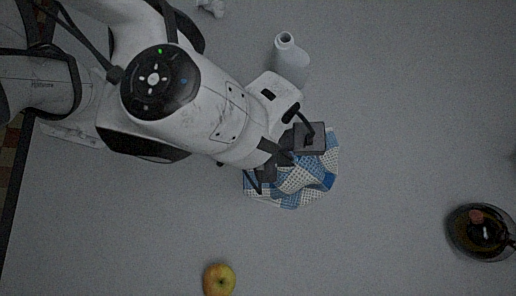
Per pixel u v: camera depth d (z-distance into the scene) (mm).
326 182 597
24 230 652
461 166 674
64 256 642
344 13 744
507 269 633
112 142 302
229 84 266
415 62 720
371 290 627
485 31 734
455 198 661
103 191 667
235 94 271
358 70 716
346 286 628
